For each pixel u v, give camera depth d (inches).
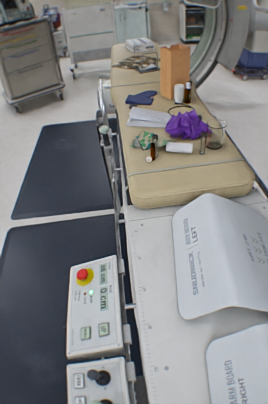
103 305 26.42
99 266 29.78
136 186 35.19
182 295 26.32
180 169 37.27
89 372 19.80
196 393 20.17
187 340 23.75
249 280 24.50
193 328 24.50
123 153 46.24
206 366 21.89
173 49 51.40
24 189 87.68
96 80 158.72
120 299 28.06
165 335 24.21
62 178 90.73
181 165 37.93
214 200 31.07
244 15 84.62
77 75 168.14
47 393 44.19
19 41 110.47
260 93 133.35
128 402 19.62
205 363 22.10
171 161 38.77
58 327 54.41
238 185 34.77
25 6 105.67
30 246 70.35
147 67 68.36
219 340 22.32
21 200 83.81
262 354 18.77
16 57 114.51
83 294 27.89
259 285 24.63
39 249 69.46
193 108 50.28
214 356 21.81
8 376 46.33
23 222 77.48
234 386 18.79
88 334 24.56
